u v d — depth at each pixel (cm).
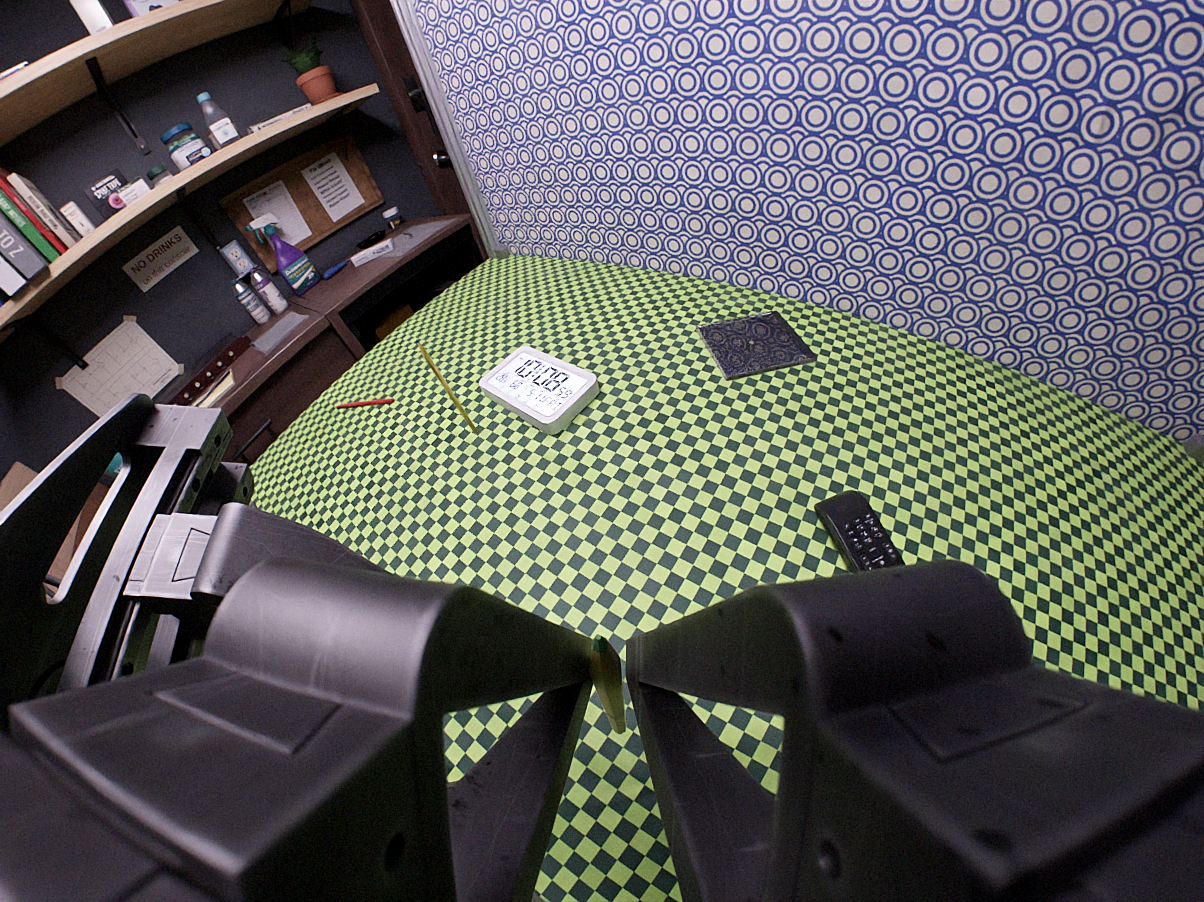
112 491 5.6
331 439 57.9
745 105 37.7
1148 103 11.6
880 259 42.6
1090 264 24.2
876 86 27.6
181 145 51.0
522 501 42.6
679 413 45.9
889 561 28.2
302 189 88.5
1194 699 12.1
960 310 39.6
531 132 57.5
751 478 38.6
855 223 41.3
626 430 45.9
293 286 93.5
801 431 40.8
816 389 44.0
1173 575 18.3
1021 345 36.1
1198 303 16.8
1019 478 30.3
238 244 78.7
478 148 66.2
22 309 35.5
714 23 31.1
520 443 48.0
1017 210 26.9
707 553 34.8
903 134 29.7
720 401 45.8
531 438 48.2
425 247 92.6
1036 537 26.4
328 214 98.8
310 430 61.3
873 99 28.8
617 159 54.3
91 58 27.1
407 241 98.2
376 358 71.0
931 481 33.3
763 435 41.5
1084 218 22.1
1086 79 14.3
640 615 32.6
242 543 5.5
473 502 43.8
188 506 6.4
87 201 45.3
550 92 49.3
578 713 6.4
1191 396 21.4
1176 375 22.0
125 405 5.8
